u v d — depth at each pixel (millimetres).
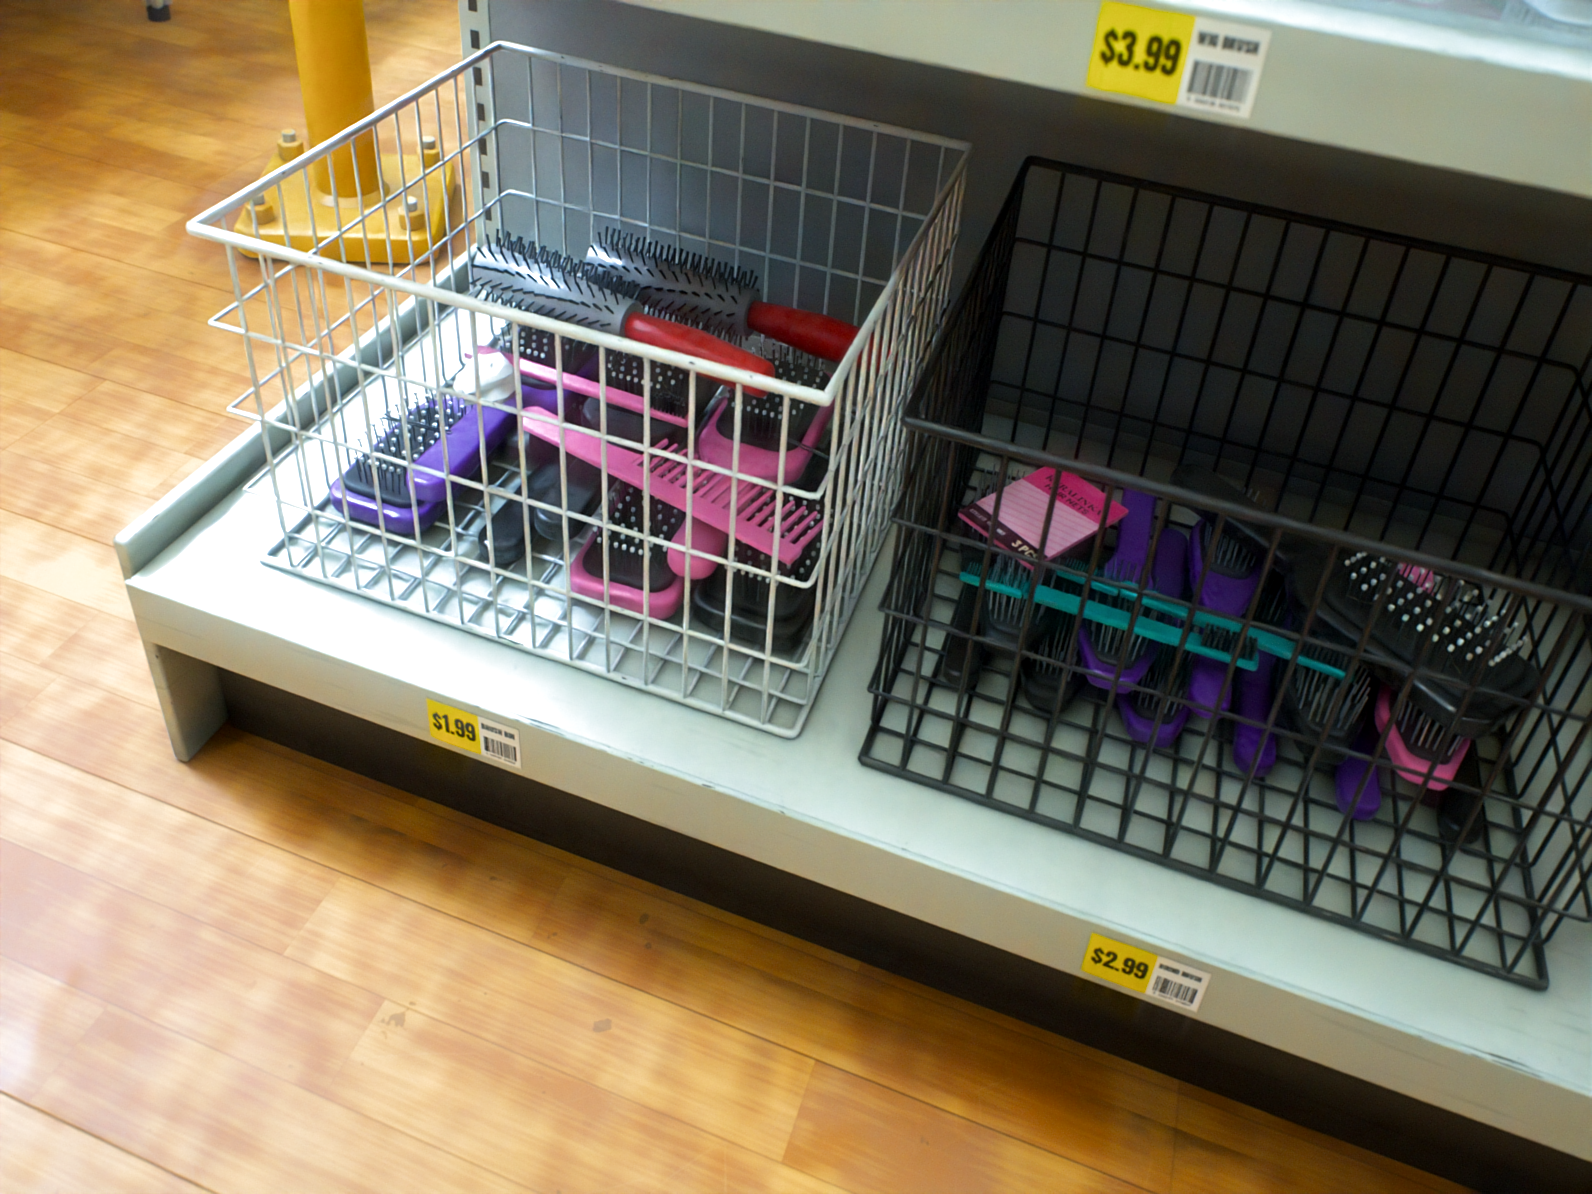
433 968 769
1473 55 425
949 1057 751
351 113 1423
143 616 784
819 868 688
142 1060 711
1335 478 932
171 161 1611
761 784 690
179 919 781
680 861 806
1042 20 465
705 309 871
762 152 956
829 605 719
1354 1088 704
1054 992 749
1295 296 875
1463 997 621
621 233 976
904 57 489
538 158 1025
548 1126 700
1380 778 730
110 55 1873
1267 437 934
